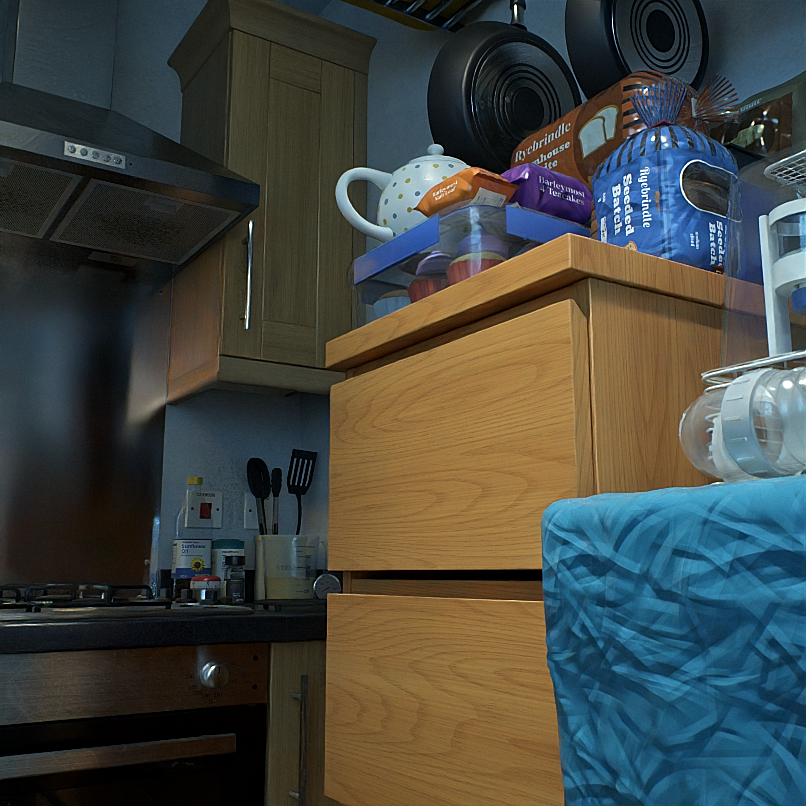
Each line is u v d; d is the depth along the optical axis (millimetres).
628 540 524
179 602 1585
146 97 2113
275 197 1894
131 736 1296
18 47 1797
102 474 1915
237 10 1908
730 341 782
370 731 860
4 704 1213
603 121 1003
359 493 924
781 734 437
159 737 1317
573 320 683
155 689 1325
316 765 1445
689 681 486
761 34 1165
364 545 905
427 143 1834
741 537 457
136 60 2114
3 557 1784
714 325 773
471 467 767
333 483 974
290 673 1445
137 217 1723
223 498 2060
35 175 1541
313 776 1439
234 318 1797
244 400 2127
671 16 1140
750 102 1060
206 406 2073
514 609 701
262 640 1409
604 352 693
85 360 1933
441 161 976
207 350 1831
